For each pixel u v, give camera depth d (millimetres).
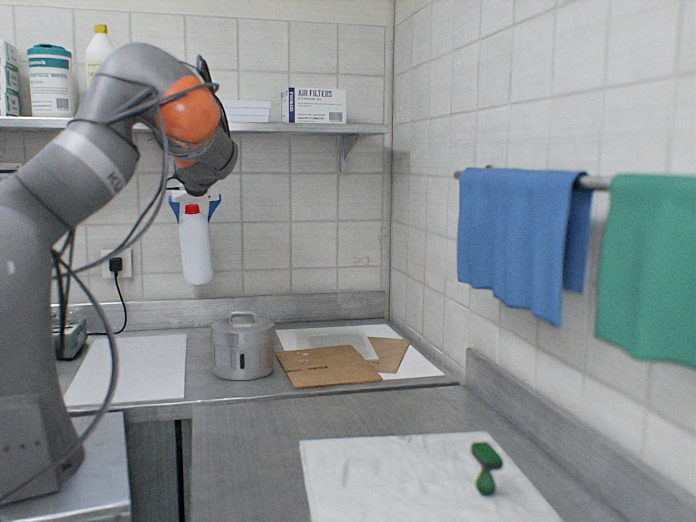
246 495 987
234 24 1876
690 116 812
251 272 2004
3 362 970
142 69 1118
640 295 755
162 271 1941
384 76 2004
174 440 1401
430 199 1722
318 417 1288
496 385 1321
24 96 1780
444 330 1652
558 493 999
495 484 986
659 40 862
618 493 941
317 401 1373
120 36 1812
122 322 1916
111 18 1799
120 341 1803
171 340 1817
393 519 921
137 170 1881
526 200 1036
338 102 1811
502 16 1294
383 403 1364
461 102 1504
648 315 746
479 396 1405
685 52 817
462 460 1105
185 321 1959
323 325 2004
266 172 1967
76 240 1871
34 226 1003
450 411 1323
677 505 824
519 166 1244
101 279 1904
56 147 1044
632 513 912
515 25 1247
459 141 1522
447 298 1629
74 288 1891
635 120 914
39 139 1806
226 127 1597
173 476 1414
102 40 1686
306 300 2036
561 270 937
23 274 952
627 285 800
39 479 952
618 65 947
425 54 1727
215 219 1953
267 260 2009
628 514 921
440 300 1672
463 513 939
